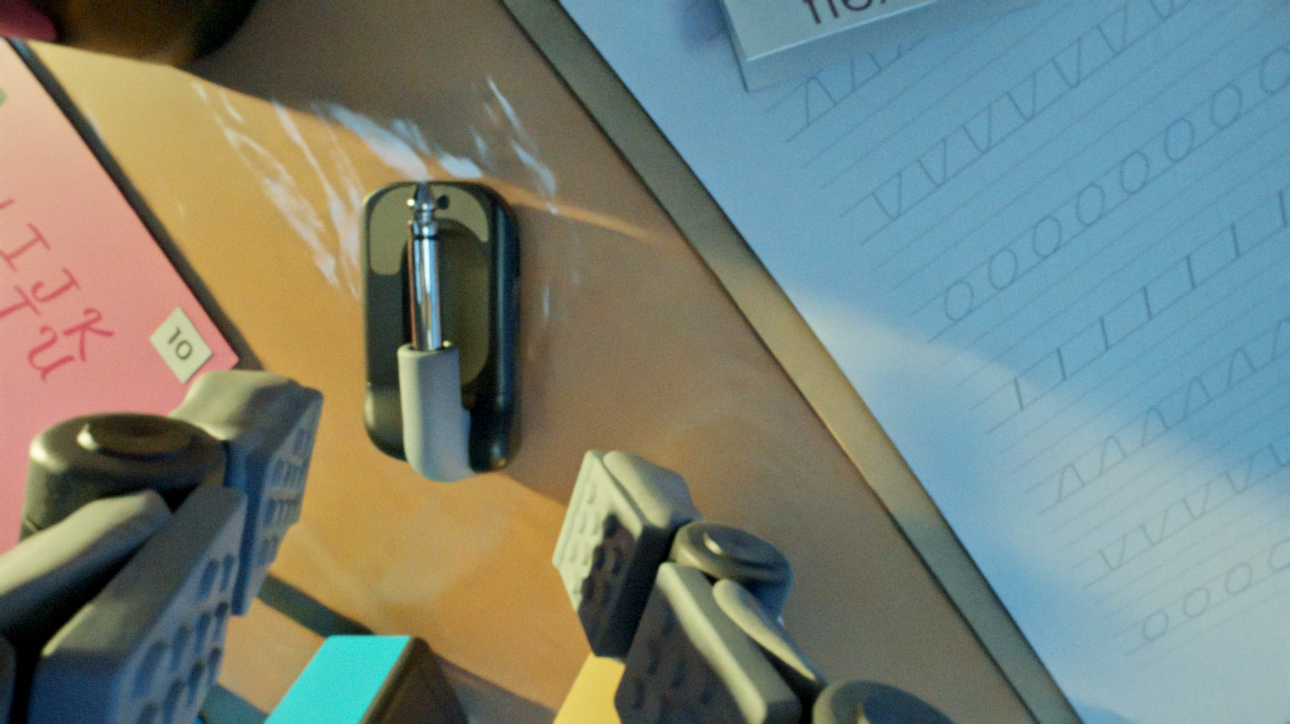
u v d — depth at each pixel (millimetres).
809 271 128
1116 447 128
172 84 140
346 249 145
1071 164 116
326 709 134
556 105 131
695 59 120
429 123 135
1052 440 130
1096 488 131
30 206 151
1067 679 144
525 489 154
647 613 57
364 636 173
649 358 142
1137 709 144
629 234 136
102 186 147
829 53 116
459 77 132
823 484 145
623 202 135
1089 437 129
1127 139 114
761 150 123
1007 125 116
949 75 115
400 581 166
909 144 119
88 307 157
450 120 134
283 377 65
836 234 125
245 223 146
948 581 143
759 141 123
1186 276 118
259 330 153
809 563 150
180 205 147
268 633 178
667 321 140
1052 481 132
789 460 144
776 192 125
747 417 143
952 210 121
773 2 104
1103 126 114
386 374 138
